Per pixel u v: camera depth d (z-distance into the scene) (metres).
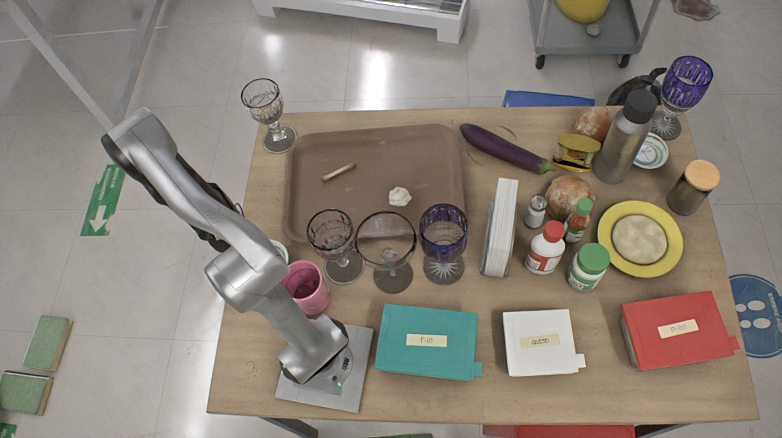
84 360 1.817
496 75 2.256
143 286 1.936
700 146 2.002
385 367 0.922
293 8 2.469
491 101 2.192
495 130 1.217
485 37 2.367
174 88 2.396
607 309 0.998
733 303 0.978
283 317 0.685
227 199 0.875
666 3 2.379
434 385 0.963
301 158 1.225
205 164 2.174
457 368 0.909
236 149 2.195
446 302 1.036
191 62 2.465
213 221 0.558
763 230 1.814
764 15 2.299
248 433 1.657
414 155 1.200
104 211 2.110
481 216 1.117
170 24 2.611
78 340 1.855
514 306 1.019
